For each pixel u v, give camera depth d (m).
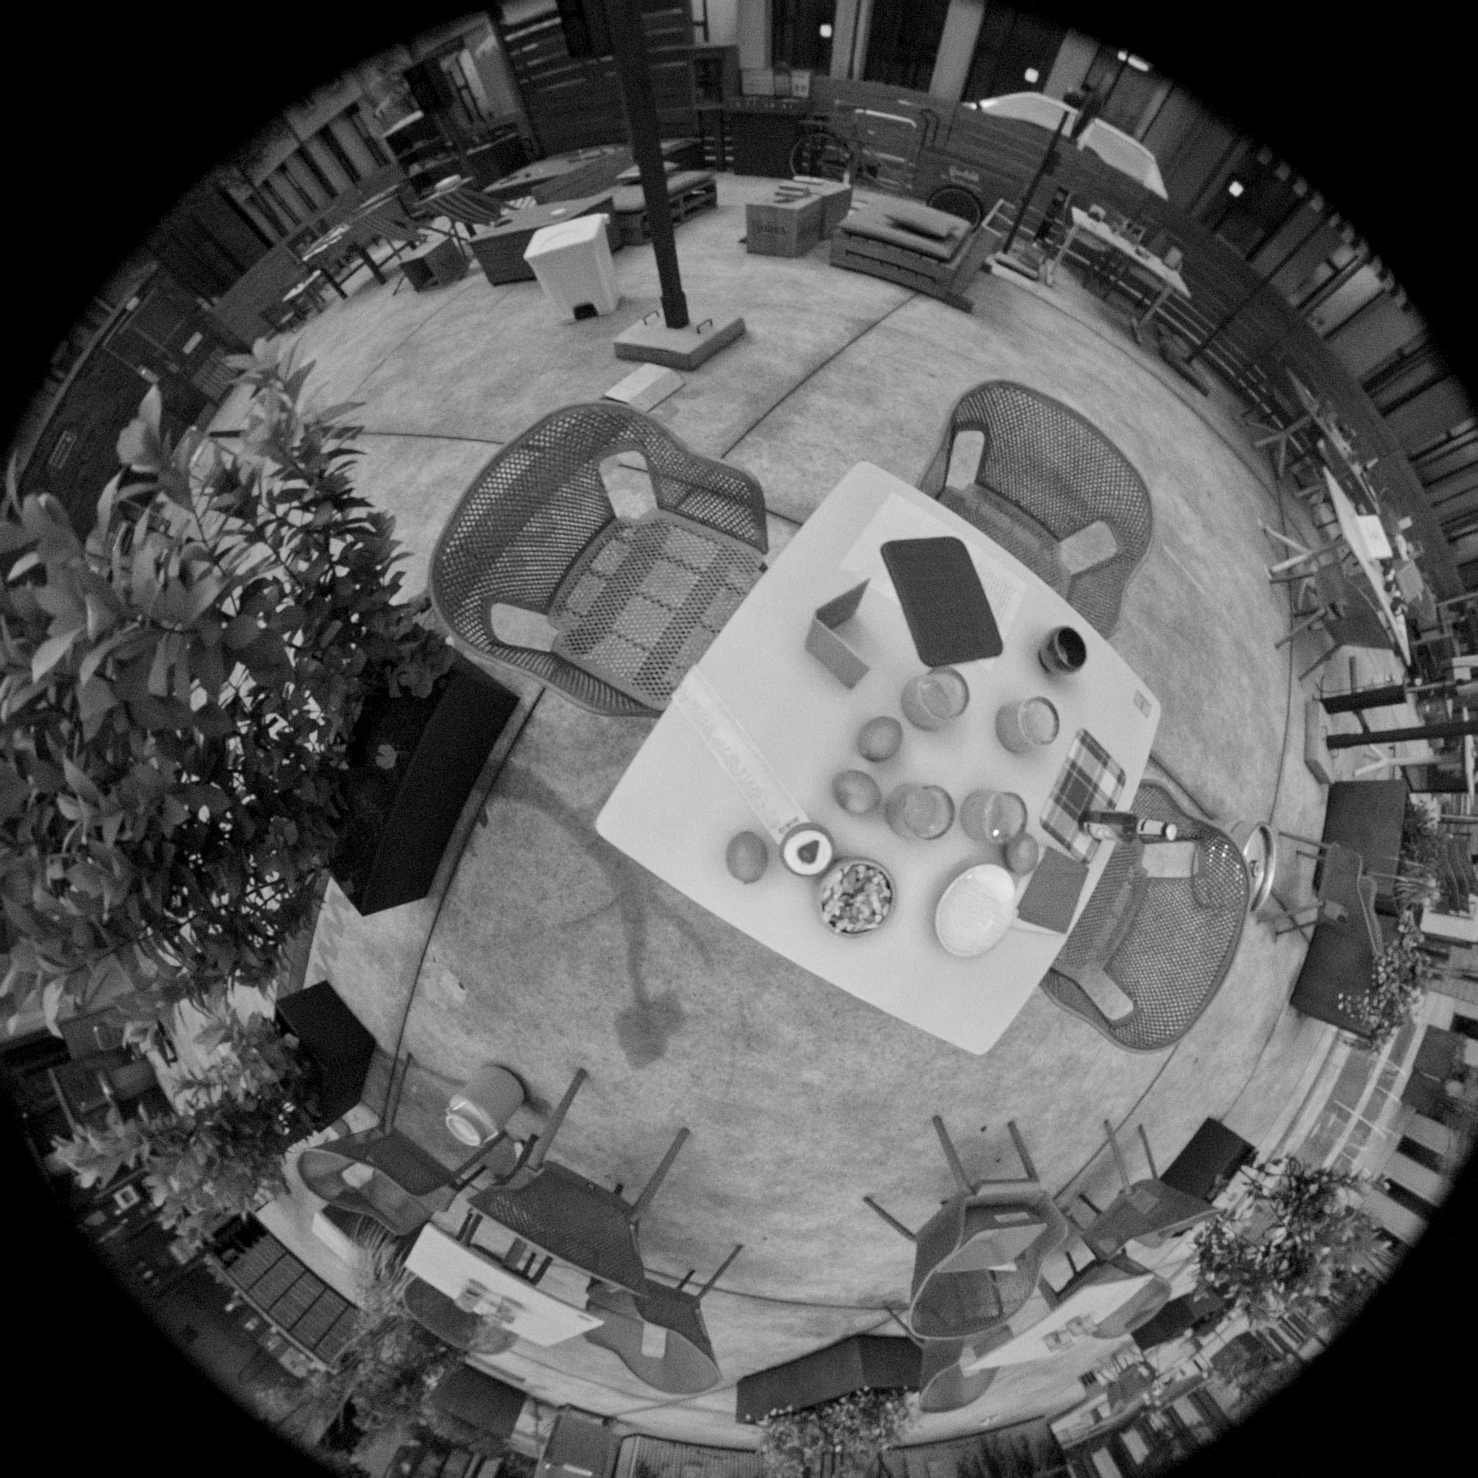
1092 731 0.661
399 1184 0.734
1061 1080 1.343
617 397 1.392
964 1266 0.754
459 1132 1.015
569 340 1.500
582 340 1.497
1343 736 1.077
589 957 1.396
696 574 0.976
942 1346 0.837
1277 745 1.366
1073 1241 1.269
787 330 1.478
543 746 1.420
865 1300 1.292
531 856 1.409
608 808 0.668
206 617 0.249
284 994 1.358
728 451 1.454
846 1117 1.361
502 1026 1.390
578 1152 1.365
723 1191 1.351
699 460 0.792
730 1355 1.267
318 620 0.563
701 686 0.671
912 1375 0.887
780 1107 1.367
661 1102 1.373
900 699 0.667
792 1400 0.882
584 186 1.104
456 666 1.119
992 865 0.617
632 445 0.792
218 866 0.417
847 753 0.666
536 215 1.057
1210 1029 1.319
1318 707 1.245
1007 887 0.619
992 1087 1.352
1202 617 1.400
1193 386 1.465
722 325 1.353
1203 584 1.406
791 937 0.659
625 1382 1.235
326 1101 1.026
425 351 1.540
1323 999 0.991
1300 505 1.416
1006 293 1.496
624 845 0.666
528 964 1.397
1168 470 1.432
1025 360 1.464
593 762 1.416
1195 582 1.406
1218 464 1.433
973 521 0.978
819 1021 1.378
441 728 1.086
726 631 0.674
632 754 1.415
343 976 1.404
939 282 1.342
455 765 1.247
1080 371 1.462
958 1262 0.777
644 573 0.979
